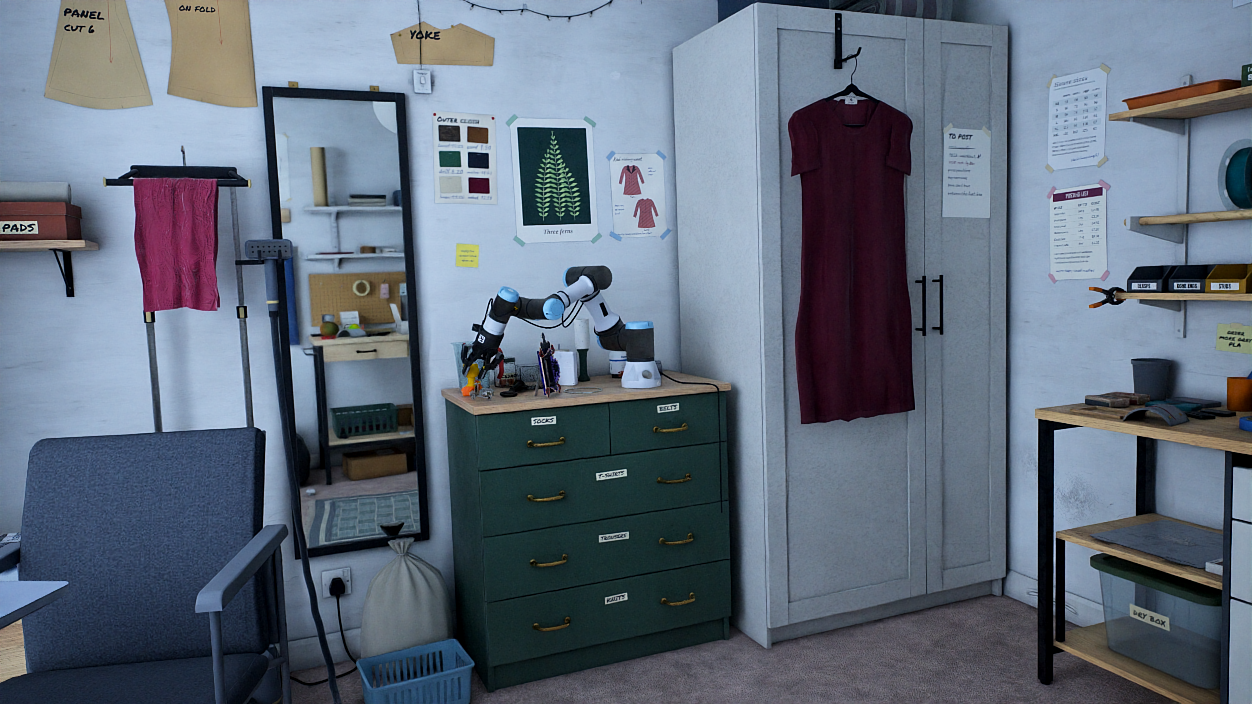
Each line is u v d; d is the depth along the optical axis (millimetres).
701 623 2871
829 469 2854
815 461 2831
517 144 2968
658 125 3169
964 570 3100
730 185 2837
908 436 2965
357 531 2835
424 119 2845
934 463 3015
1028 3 2966
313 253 2726
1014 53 3031
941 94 2930
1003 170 3047
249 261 2573
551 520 2610
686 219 3138
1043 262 2976
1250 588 1994
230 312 2660
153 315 2488
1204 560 2220
